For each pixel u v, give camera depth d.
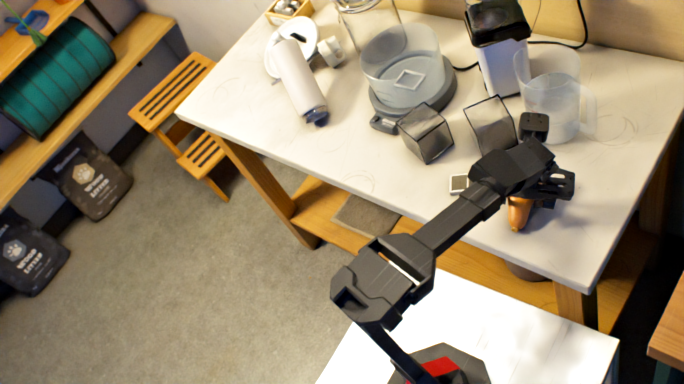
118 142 2.894
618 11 1.113
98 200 2.686
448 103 1.271
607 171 1.038
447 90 1.246
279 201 1.959
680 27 1.056
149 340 2.238
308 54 1.488
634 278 1.488
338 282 0.731
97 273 2.558
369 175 1.236
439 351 1.092
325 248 2.182
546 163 0.821
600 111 1.116
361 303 0.717
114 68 2.515
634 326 1.630
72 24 2.365
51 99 2.306
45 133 2.423
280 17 1.629
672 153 1.273
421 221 1.149
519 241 1.025
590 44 1.220
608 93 1.133
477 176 0.818
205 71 2.382
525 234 1.028
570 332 1.032
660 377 0.944
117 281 2.484
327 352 1.936
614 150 1.057
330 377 1.152
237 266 2.287
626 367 1.577
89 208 2.678
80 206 2.655
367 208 1.922
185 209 2.583
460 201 0.793
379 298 0.697
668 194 1.411
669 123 1.046
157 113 2.335
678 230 1.604
